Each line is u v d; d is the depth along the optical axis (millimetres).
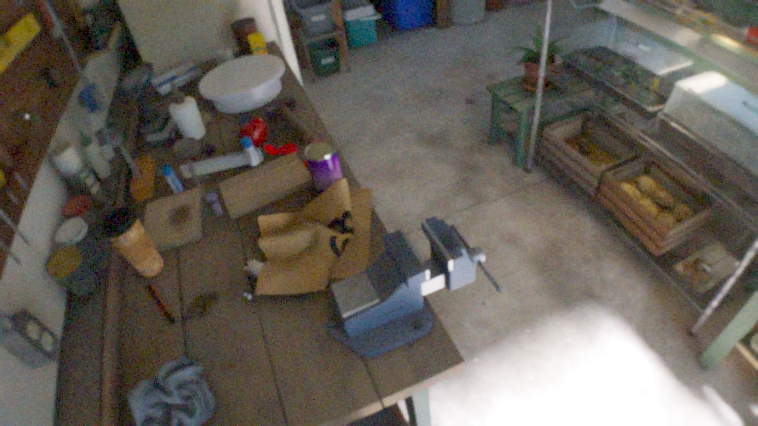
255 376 707
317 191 1035
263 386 692
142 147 1307
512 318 1713
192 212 1011
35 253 761
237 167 1155
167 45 1707
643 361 1492
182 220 993
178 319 808
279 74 1371
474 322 1722
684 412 1321
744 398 1302
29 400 584
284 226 958
